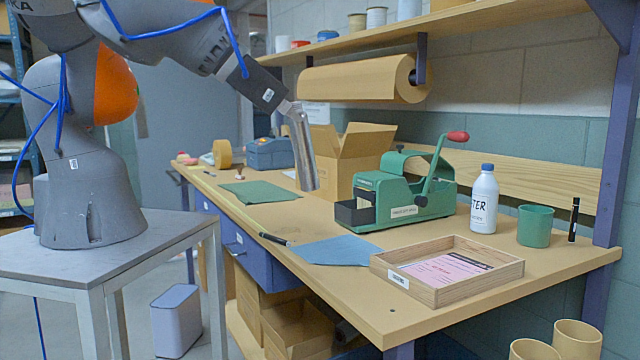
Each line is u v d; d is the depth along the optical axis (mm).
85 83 873
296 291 1800
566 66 1080
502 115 1267
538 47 1142
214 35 576
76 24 813
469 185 1349
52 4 765
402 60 1311
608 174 956
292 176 1888
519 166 1179
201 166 2202
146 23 542
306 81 1859
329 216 1260
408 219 1153
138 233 1002
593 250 970
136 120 3280
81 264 831
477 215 1082
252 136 3826
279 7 2642
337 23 2048
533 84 1166
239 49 610
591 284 1017
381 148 1444
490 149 1319
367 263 896
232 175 1944
